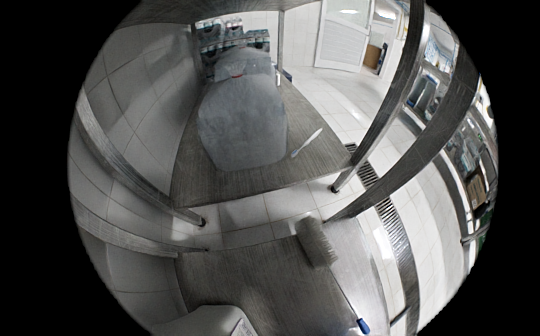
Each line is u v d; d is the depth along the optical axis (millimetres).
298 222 283
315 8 963
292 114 550
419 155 115
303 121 524
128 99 159
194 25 396
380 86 1766
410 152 130
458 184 573
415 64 112
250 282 216
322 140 464
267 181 363
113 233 59
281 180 366
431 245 340
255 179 365
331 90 1255
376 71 2948
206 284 194
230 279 214
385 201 603
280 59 841
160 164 339
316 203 553
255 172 378
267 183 359
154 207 259
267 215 517
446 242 294
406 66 132
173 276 201
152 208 249
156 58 238
